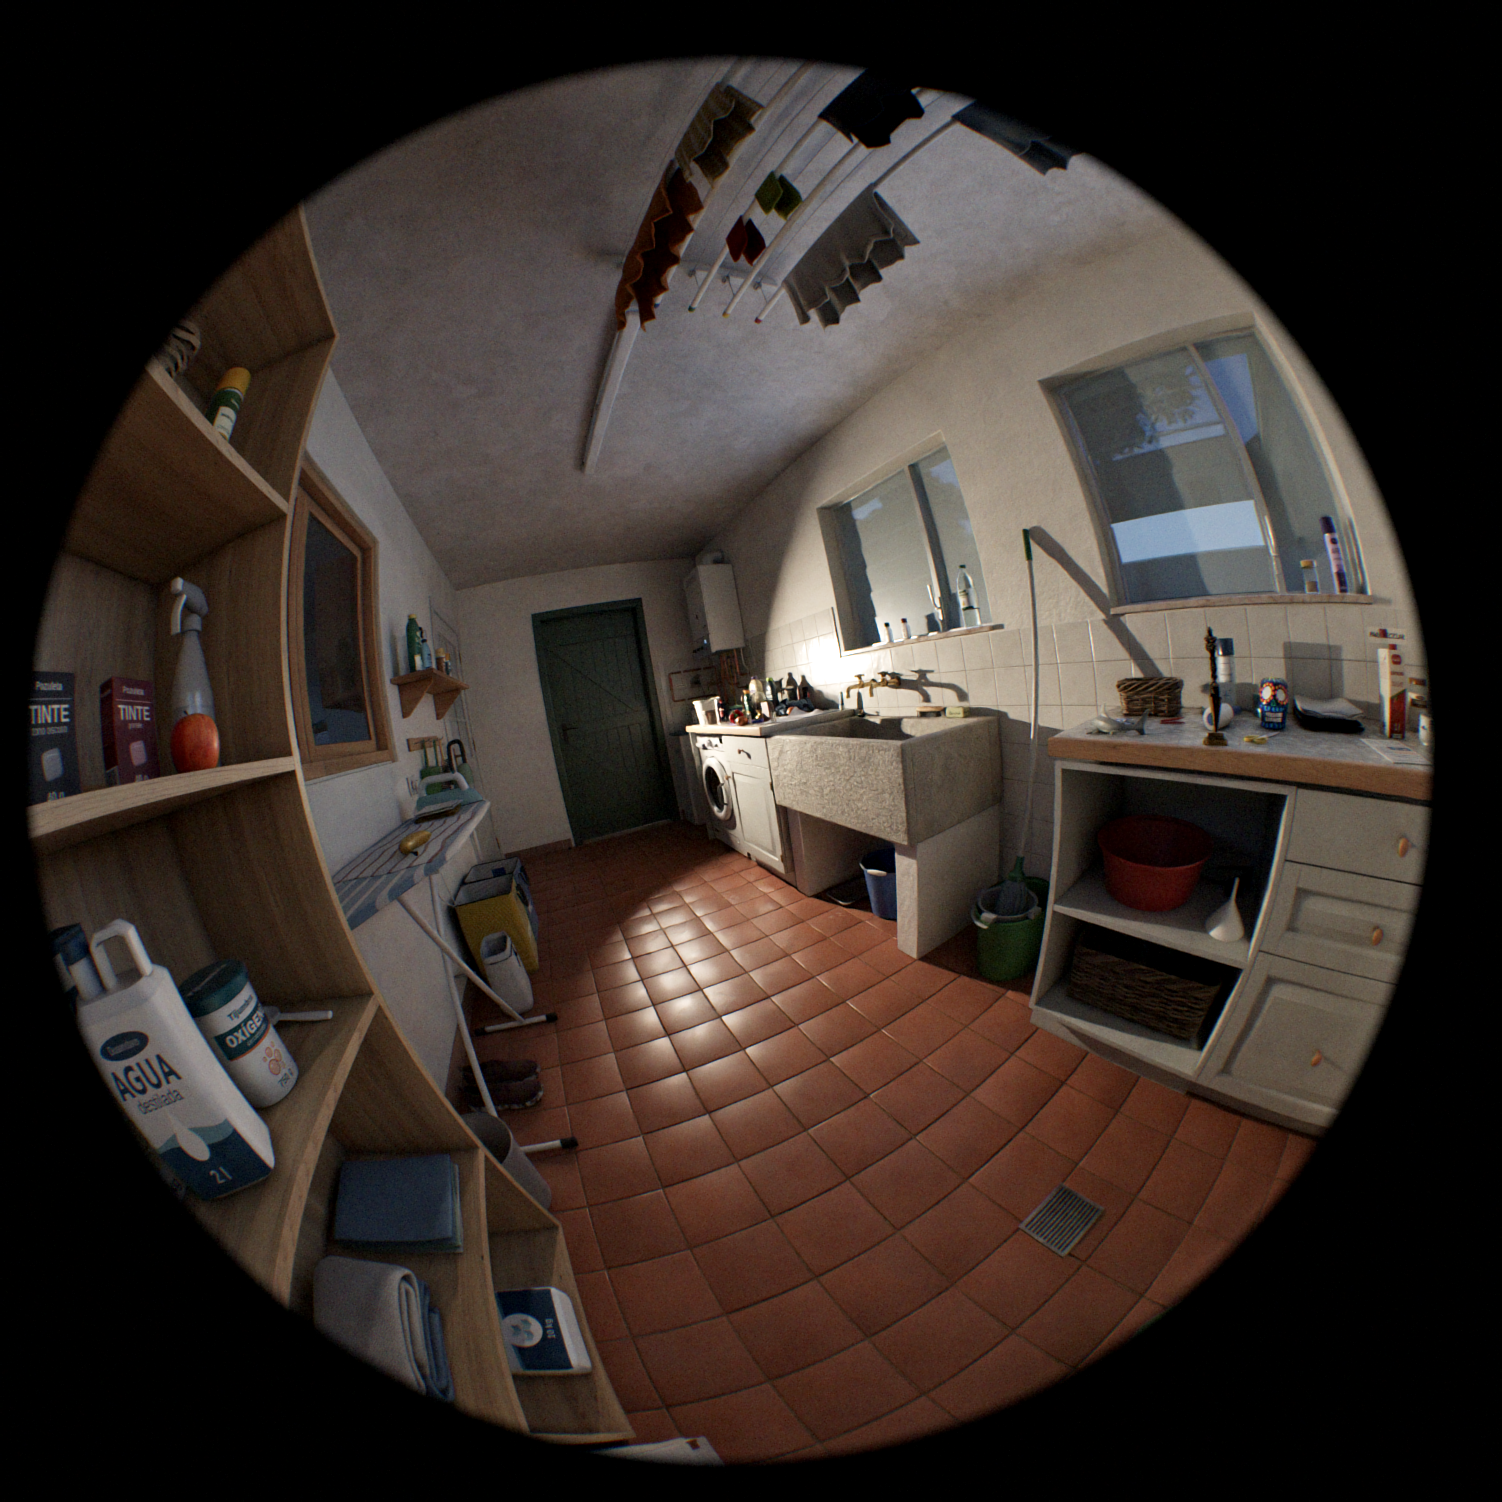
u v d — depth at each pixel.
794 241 0.624
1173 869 0.601
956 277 0.679
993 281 0.642
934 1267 0.363
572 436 1.621
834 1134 0.821
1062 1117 0.605
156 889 0.188
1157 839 0.827
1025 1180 0.487
